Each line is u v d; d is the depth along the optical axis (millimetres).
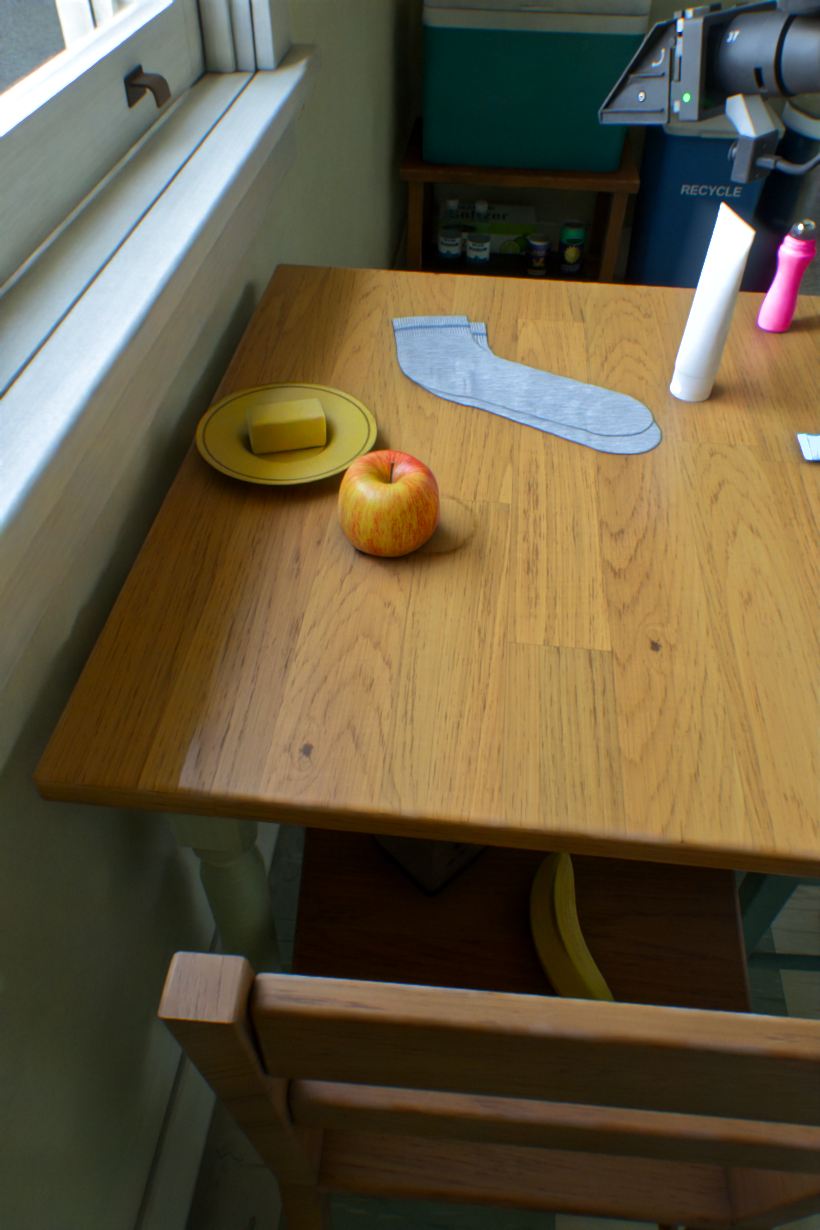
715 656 596
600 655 594
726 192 2141
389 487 619
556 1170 645
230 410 765
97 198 693
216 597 627
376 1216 1002
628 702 566
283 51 973
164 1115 935
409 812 508
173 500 703
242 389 819
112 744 536
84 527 576
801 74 677
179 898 920
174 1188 931
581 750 539
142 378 653
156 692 565
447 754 535
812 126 2092
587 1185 639
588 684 576
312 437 737
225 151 772
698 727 553
